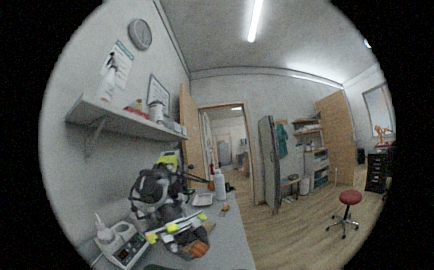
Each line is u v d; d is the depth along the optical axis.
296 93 2.137
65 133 0.114
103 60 0.233
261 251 0.741
